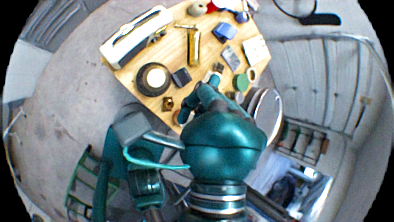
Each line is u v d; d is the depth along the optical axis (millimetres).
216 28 535
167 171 1582
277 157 3894
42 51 291
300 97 2189
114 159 491
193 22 490
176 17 443
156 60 459
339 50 717
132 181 351
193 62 494
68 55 651
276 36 1535
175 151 1427
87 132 960
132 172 388
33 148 420
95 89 941
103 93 999
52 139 672
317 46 1064
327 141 1924
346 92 992
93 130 999
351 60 582
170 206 1751
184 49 507
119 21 865
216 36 558
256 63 781
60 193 673
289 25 1237
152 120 1298
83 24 630
